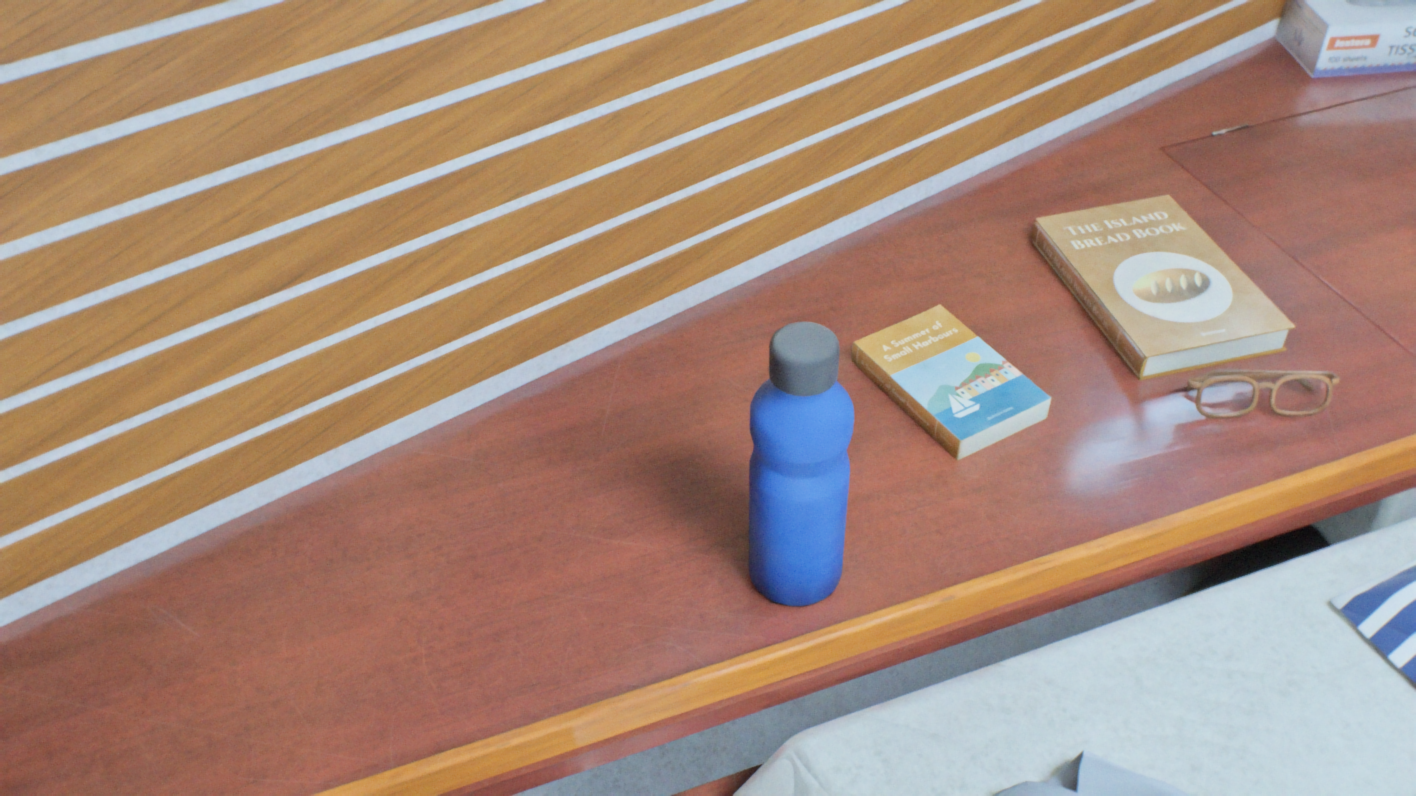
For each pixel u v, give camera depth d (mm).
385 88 968
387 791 879
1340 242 1368
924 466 1135
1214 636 994
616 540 1078
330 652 998
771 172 1271
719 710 957
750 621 1013
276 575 1056
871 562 1055
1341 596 1006
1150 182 1459
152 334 963
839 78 1262
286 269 1001
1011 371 1189
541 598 1034
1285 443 1148
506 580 1048
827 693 1514
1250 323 1225
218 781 916
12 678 985
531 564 1060
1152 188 1450
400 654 995
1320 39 1604
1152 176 1468
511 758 907
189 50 865
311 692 971
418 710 957
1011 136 1479
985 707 951
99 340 940
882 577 1043
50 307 904
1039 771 911
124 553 1060
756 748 1471
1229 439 1153
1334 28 1585
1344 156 1492
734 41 1149
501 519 1097
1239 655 981
